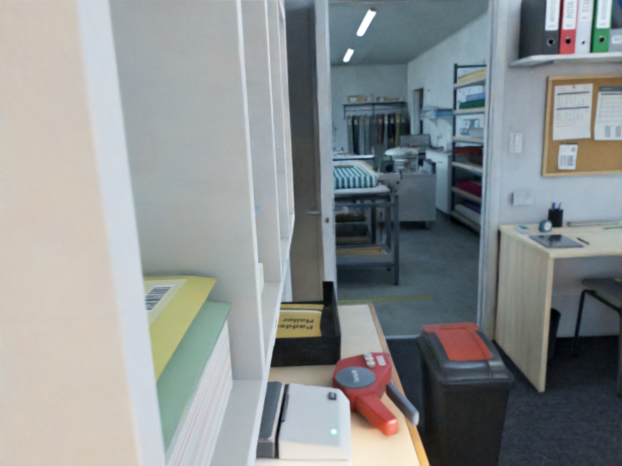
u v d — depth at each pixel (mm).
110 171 76
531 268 2489
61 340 79
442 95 8448
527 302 2553
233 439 218
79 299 77
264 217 424
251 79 398
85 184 73
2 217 74
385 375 847
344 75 11341
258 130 407
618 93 2715
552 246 2340
